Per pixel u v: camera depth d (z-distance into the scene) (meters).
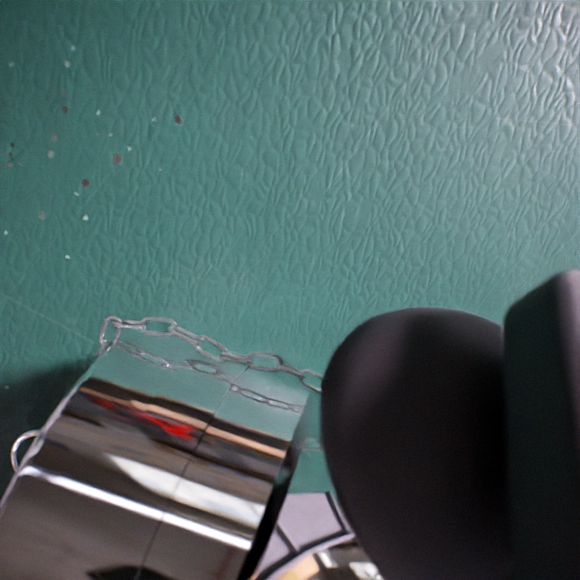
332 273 0.104
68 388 0.105
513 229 0.105
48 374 0.103
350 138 0.095
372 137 0.095
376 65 0.091
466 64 0.093
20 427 0.106
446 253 0.105
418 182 0.100
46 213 0.092
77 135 0.089
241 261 0.100
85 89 0.087
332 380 0.053
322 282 0.104
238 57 0.088
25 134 0.088
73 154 0.090
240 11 0.086
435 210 0.102
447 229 0.104
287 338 0.107
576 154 0.102
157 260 0.098
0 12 0.081
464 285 0.108
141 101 0.088
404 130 0.096
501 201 0.103
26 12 0.082
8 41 0.083
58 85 0.086
